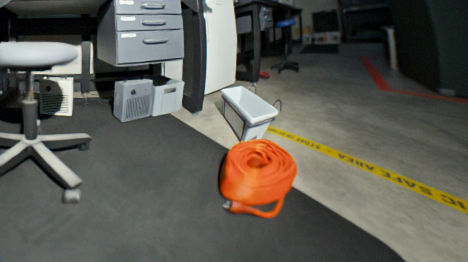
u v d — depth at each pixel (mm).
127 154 514
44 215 247
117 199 281
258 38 651
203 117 611
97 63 1544
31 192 347
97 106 1111
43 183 394
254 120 195
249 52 1232
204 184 176
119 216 206
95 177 409
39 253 98
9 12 1251
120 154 525
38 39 1613
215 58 865
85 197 316
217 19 900
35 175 437
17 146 478
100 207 262
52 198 321
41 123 877
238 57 1367
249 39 1366
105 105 1116
